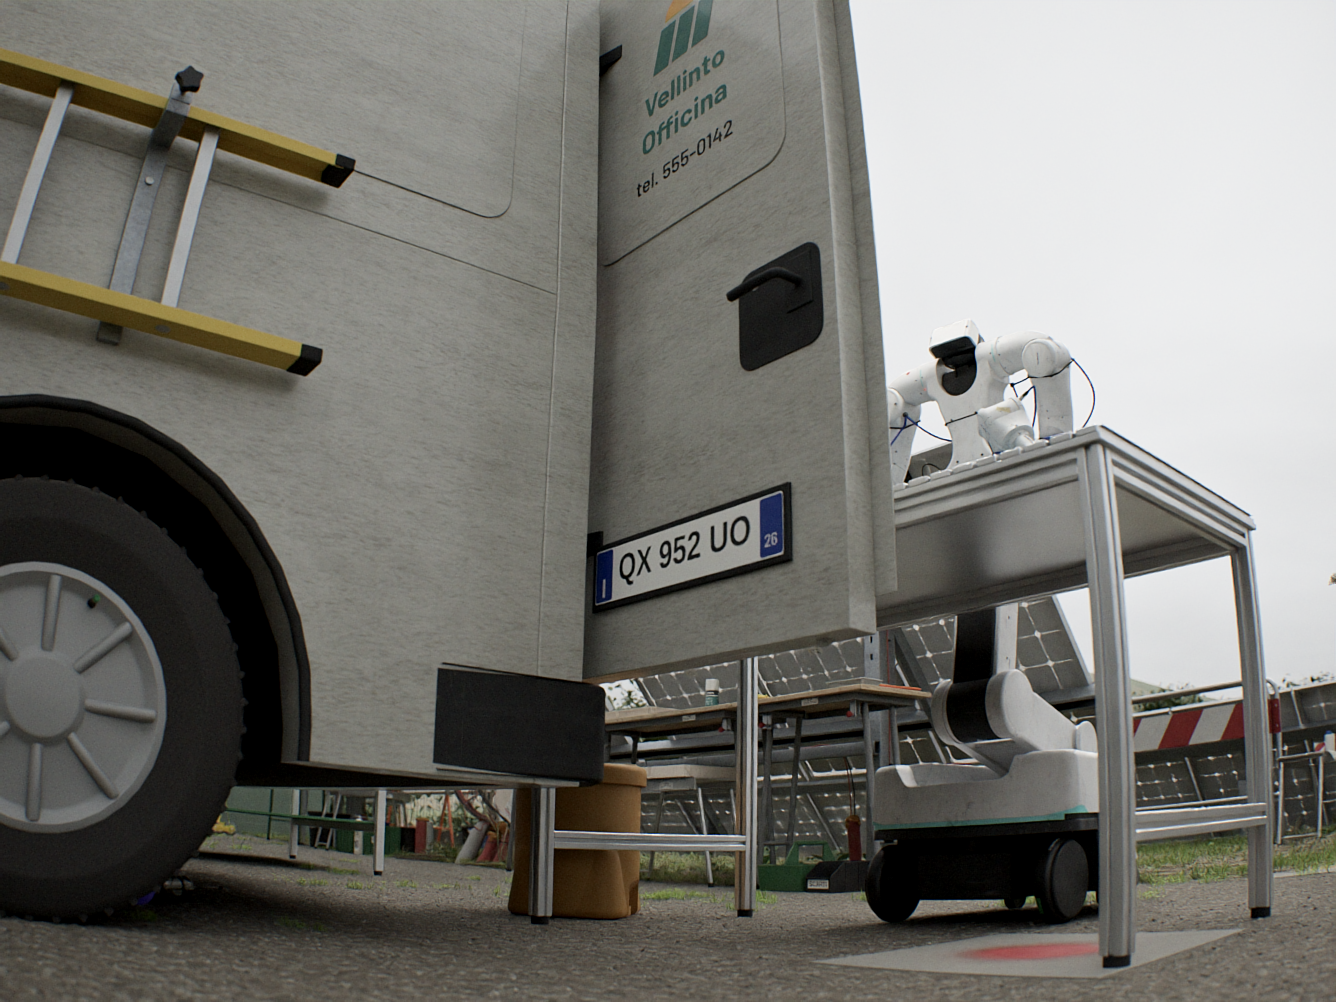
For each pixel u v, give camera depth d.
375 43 2.037
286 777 2.281
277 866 4.155
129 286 1.580
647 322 2.171
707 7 2.240
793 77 1.949
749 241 1.958
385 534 1.802
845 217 1.823
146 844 1.437
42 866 1.328
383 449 1.836
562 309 2.155
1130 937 1.305
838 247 1.783
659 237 2.202
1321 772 4.863
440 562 1.857
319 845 8.019
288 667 1.706
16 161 1.494
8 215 1.474
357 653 1.720
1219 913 1.876
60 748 1.407
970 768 2.532
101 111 1.583
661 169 2.244
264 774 2.230
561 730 1.925
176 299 1.574
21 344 1.459
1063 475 1.542
